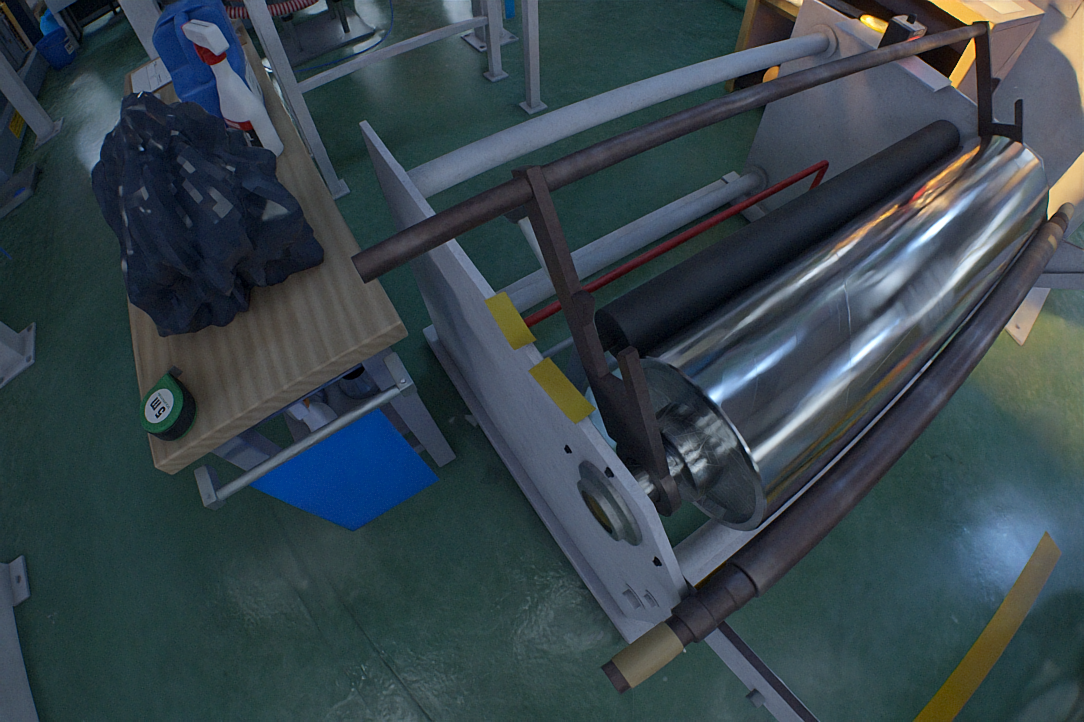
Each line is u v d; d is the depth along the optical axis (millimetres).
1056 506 1025
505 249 1423
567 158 368
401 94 1824
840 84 977
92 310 1350
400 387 591
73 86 2230
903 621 929
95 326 1319
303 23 2201
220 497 529
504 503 1086
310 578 997
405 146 1658
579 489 491
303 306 591
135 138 359
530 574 1013
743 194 1445
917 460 1112
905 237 509
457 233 347
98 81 2201
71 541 992
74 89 2203
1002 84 1443
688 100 1794
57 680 814
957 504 1051
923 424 493
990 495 1056
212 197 399
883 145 969
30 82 2119
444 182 687
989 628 896
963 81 1035
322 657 917
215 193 400
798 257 548
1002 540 997
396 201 689
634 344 516
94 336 1300
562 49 1978
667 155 1626
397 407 789
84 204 1621
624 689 390
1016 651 859
